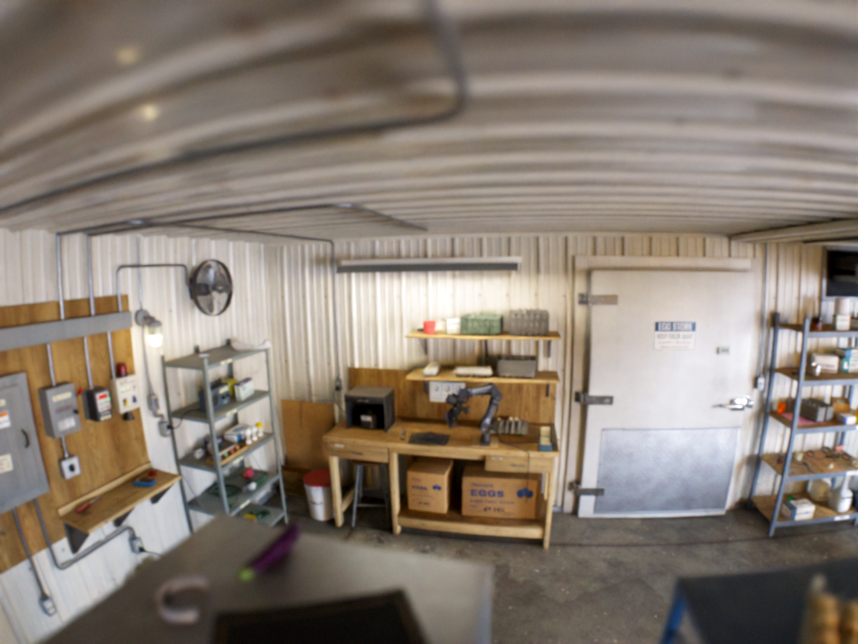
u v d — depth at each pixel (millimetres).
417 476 3287
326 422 3833
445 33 397
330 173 1143
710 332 2993
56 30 323
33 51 345
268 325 3898
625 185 1378
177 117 645
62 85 443
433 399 3642
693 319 3017
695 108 636
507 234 3381
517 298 3441
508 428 3353
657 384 3126
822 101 478
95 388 1994
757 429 3069
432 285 3585
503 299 3464
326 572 818
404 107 704
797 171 957
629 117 718
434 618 688
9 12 251
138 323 2382
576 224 2722
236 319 3427
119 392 2150
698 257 3050
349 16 397
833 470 2519
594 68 532
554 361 3423
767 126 665
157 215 1732
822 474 2522
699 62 469
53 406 1691
